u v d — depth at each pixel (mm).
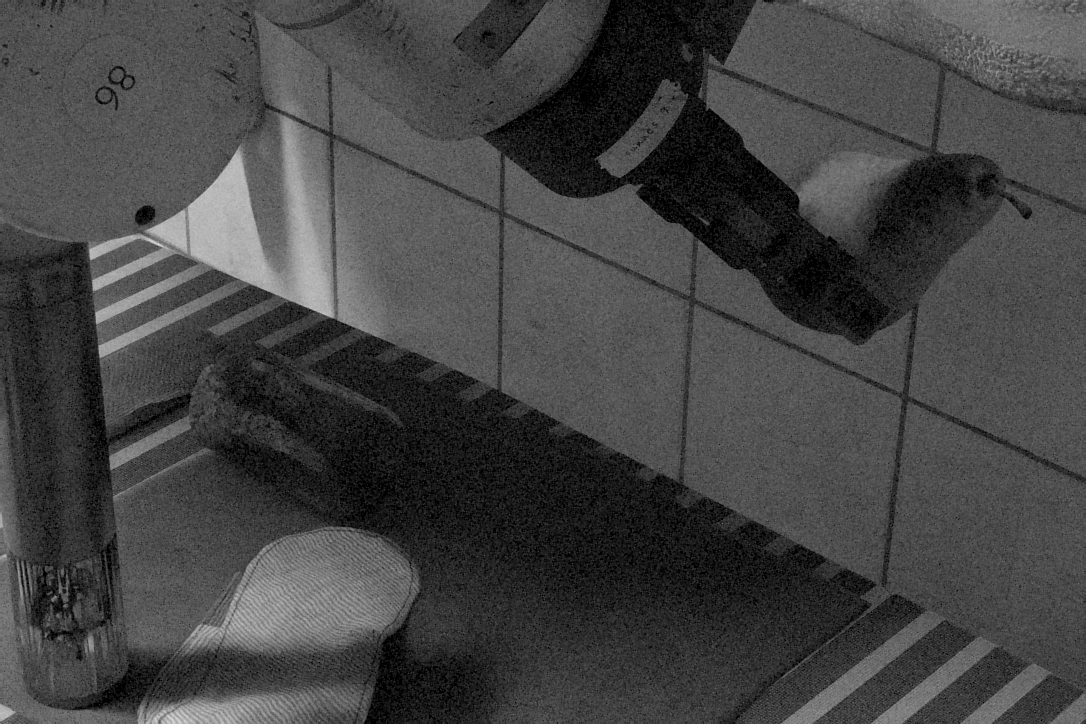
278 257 1716
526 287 1553
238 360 1298
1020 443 1332
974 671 1192
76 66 708
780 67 1344
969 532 1381
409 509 1292
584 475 1321
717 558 1262
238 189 1717
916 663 1196
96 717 1147
